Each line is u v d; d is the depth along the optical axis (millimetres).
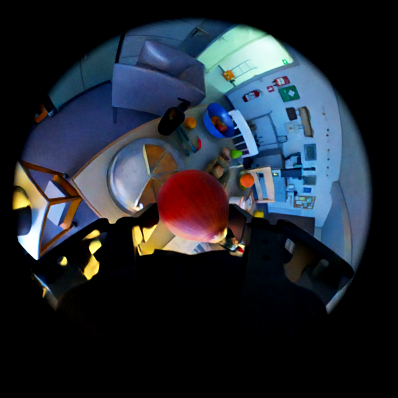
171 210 75
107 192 282
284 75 564
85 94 383
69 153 490
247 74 1552
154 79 352
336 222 801
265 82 970
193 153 481
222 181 558
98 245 252
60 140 377
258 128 1978
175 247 443
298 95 670
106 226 51
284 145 1782
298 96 686
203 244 547
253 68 1188
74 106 355
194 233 75
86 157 625
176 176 86
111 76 425
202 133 507
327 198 1403
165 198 79
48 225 343
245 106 1745
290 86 645
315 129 903
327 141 795
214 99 1584
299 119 1072
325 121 583
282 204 2975
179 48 570
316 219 2011
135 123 876
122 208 307
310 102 603
